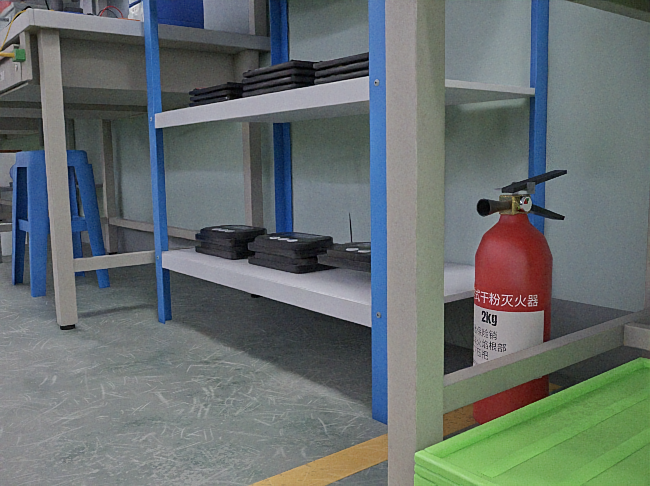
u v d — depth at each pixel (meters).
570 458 0.563
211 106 1.297
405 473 0.622
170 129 2.386
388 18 0.584
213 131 2.125
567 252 1.136
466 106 1.285
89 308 1.779
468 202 1.303
